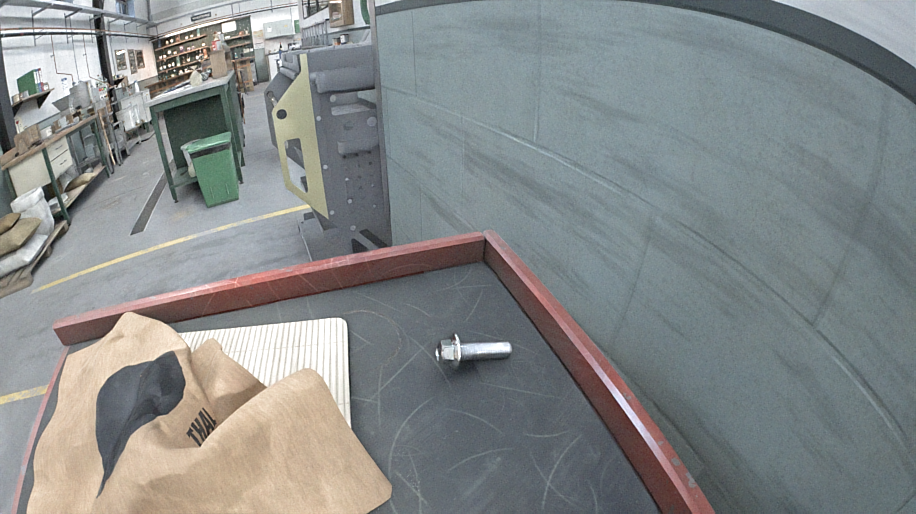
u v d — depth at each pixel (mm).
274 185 2932
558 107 461
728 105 232
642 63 308
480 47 575
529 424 225
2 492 791
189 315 323
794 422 210
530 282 299
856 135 111
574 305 550
